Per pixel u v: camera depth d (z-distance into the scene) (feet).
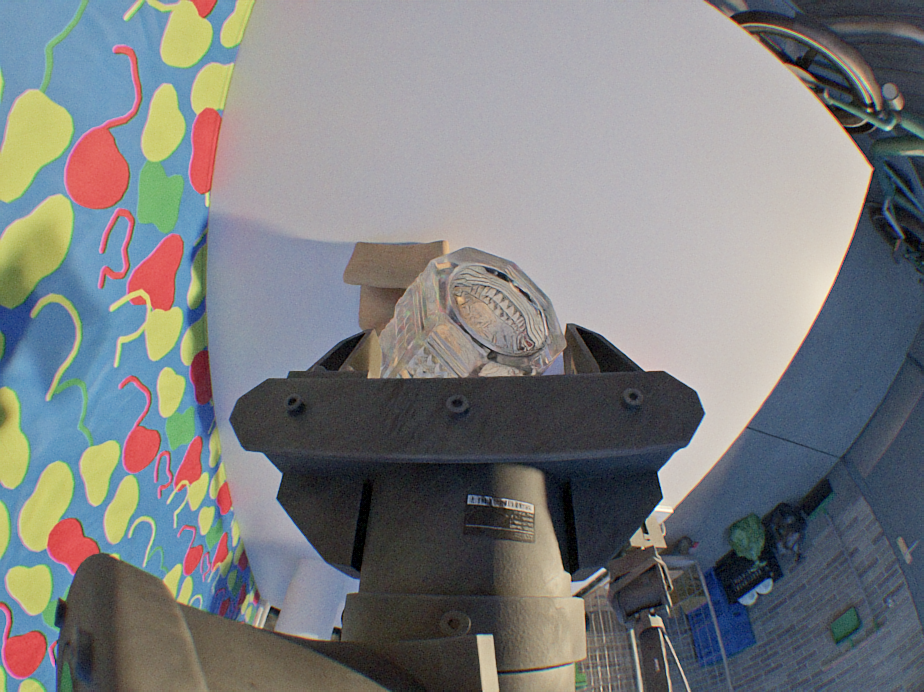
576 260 1.231
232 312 1.403
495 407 0.259
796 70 1.569
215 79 0.862
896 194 1.789
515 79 0.949
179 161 0.898
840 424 4.868
